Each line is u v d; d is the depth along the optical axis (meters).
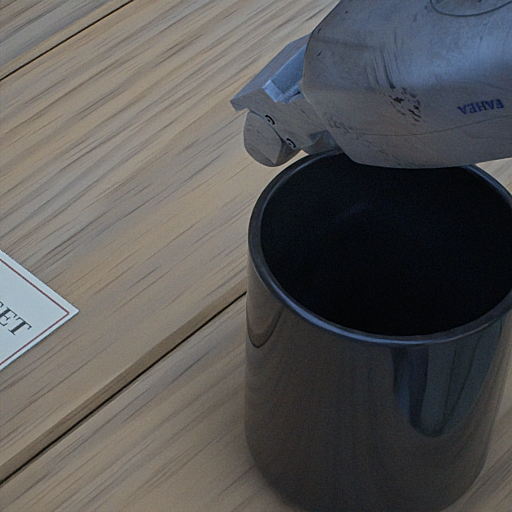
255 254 0.424
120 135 0.607
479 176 0.450
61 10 0.664
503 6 0.332
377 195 0.472
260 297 0.425
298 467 0.458
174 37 0.652
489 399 0.443
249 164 0.597
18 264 0.556
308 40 0.386
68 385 0.518
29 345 0.529
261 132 0.440
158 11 0.664
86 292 0.548
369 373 0.412
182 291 0.549
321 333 0.408
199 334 0.535
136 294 0.548
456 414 0.433
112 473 0.493
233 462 0.497
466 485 0.474
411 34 0.348
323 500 0.463
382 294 0.506
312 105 0.388
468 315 0.488
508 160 0.601
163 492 0.488
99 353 0.528
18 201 0.580
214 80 0.632
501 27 0.330
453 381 0.420
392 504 0.459
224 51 0.645
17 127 0.610
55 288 0.549
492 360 0.425
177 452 0.499
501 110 0.336
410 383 0.415
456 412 0.433
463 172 0.453
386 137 0.364
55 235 0.568
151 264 0.558
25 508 0.482
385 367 0.410
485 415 0.449
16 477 0.491
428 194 0.468
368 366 0.410
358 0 0.378
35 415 0.509
